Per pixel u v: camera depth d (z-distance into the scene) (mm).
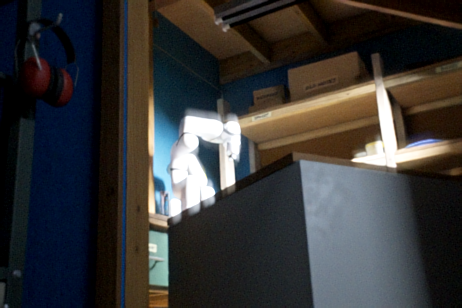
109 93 1412
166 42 3385
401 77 2711
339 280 987
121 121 1376
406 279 1072
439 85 2843
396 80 2719
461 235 1195
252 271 1123
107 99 1410
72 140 1457
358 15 3426
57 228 1401
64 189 1425
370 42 3433
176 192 2475
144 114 1466
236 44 3674
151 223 1854
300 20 3448
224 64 3832
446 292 1118
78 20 1568
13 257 1159
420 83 2806
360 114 3146
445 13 2061
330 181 1048
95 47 1506
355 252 1027
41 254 1404
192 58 3637
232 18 3024
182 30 3475
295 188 1026
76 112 1477
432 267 1119
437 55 3209
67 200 1410
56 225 1405
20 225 1190
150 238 1865
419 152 2575
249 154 3451
